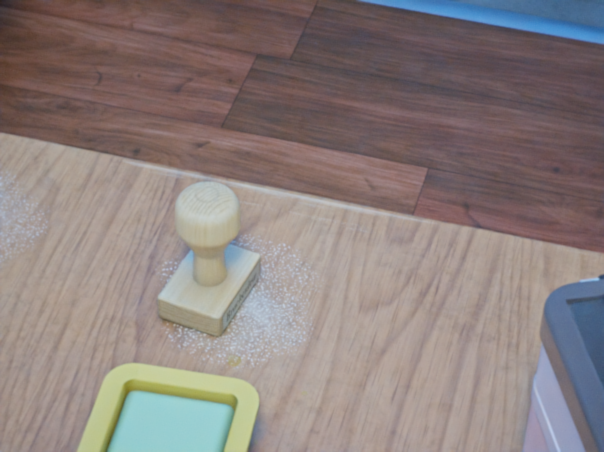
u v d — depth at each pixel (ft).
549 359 2.223
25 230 2.844
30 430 2.508
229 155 7.556
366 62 8.116
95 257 2.797
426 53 8.184
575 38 8.309
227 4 8.462
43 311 2.698
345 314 2.710
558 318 2.211
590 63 8.154
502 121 7.792
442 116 7.809
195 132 7.675
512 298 2.747
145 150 7.568
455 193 7.394
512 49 8.227
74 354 2.628
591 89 7.996
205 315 2.635
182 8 8.425
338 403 2.563
